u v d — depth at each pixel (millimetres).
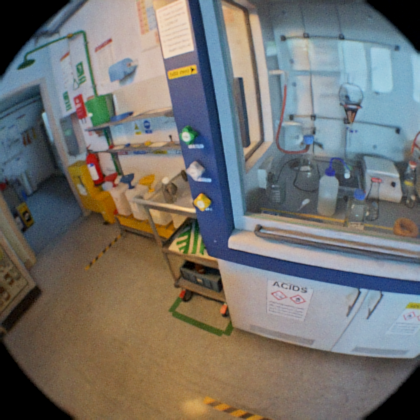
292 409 816
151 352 1256
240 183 654
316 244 585
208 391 1002
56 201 3678
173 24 403
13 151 3884
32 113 4135
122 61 1316
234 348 1237
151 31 1226
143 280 1828
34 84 1744
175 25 403
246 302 1030
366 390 755
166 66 483
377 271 517
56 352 1185
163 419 841
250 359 1154
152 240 2274
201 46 437
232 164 623
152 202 990
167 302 1613
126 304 1621
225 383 1038
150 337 1359
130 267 1979
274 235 643
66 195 3810
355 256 563
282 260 690
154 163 1953
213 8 379
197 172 595
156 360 1204
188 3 355
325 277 643
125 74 1414
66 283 1853
